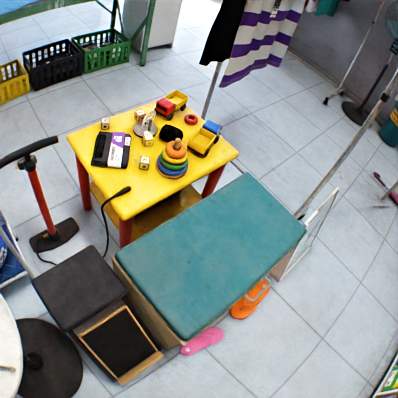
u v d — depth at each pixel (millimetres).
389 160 2298
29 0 1302
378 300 1361
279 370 1050
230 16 1016
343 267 1480
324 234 1609
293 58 3121
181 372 990
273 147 2000
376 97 2609
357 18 2377
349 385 997
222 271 883
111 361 788
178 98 1275
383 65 2396
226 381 990
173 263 868
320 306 1300
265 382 1003
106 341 785
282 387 990
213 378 992
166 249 893
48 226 1148
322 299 1328
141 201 939
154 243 898
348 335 1199
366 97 2477
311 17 2773
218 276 869
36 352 860
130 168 1014
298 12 1099
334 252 1538
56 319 713
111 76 2139
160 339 964
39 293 748
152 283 811
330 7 2260
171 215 1297
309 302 1308
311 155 2044
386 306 1338
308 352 1123
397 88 2375
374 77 2534
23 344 865
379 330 1227
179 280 836
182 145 997
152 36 2370
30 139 1587
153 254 873
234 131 2014
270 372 1040
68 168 1525
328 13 2312
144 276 820
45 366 833
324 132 2281
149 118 1090
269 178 1802
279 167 1886
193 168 1076
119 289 830
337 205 1783
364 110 2776
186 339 726
